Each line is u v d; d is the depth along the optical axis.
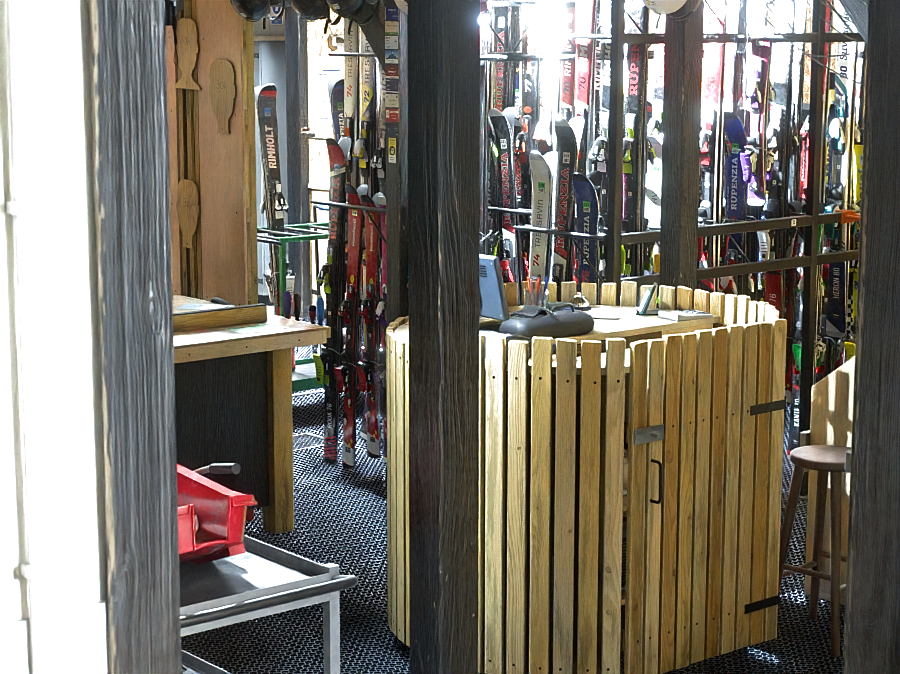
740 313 6.101
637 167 7.062
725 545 5.607
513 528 5.379
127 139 1.532
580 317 5.808
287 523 7.302
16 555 1.531
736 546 5.659
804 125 7.944
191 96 8.958
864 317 2.442
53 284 1.520
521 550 5.381
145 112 1.539
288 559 3.827
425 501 3.518
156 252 1.564
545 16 8.003
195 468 7.037
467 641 3.575
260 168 12.938
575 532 5.369
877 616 2.480
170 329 1.583
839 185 7.889
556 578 5.368
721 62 7.247
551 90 8.008
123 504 1.576
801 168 9.620
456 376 3.467
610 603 5.373
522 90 8.152
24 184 1.492
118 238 1.539
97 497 1.573
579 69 7.262
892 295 2.403
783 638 6.053
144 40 1.530
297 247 12.542
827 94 7.931
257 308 7.182
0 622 1.530
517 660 5.442
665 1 6.310
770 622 5.796
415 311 3.478
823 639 6.036
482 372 5.355
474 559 3.559
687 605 5.531
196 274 9.110
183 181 9.060
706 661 5.844
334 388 8.359
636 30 7.008
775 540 5.759
